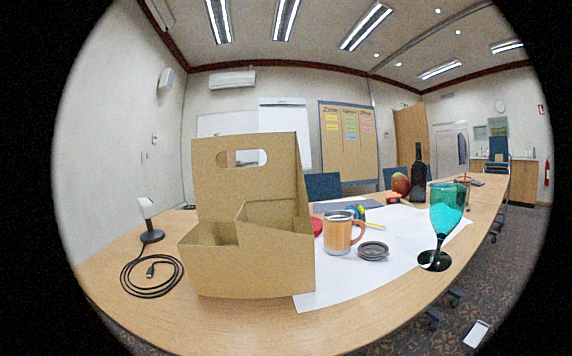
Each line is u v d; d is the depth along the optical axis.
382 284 0.202
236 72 2.368
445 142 3.146
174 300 0.138
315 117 2.923
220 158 1.420
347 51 2.296
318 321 0.148
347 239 0.318
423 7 0.861
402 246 0.306
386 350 0.342
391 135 3.377
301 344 0.109
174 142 2.111
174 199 2.024
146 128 1.304
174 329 0.081
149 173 1.402
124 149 0.910
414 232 0.355
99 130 0.498
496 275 0.318
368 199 0.741
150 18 0.598
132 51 0.634
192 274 0.170
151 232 0.313
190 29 1.264
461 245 0.217
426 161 2.579
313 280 0.210
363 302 0.172
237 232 0.185
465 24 0.671
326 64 2.865
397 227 0.408
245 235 0.188
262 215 0.291
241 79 2.398
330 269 0.273
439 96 3.047
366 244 0.333
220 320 0.132
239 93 2.572
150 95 1.270
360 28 1.689
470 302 0.324
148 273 0.163
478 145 2.110
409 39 1.664
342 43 2.096
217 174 0.270
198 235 0.247
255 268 0.191
